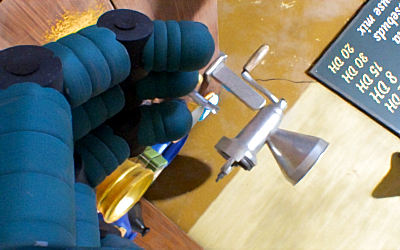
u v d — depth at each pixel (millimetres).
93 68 86
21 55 81
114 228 129
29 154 65
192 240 1124
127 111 124
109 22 94
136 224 1058
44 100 74
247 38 1283
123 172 652
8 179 61
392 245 1103
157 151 988
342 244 1113
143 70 101
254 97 940
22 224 57
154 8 542
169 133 124
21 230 56
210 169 1191
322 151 852
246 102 940
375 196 1138
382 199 1134
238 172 1183
